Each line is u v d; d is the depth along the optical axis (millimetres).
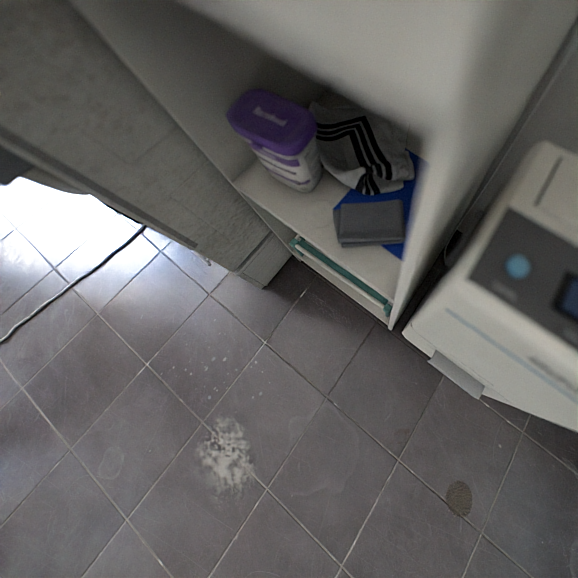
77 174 274
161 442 609
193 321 703
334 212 377
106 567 536
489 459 597
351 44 61
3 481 585
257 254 612
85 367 665
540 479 584
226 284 737
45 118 236
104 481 584
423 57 53
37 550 545
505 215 198
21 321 697
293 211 394
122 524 560
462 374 457
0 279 744
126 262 760
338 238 346
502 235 192
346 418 625
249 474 588
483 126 96
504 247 189
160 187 351
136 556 542
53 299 720
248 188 408
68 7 215
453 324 262
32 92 223
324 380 653
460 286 186
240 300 722
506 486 580
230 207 469
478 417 625
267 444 608
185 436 613
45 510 567
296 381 653
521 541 548
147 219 359
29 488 580
